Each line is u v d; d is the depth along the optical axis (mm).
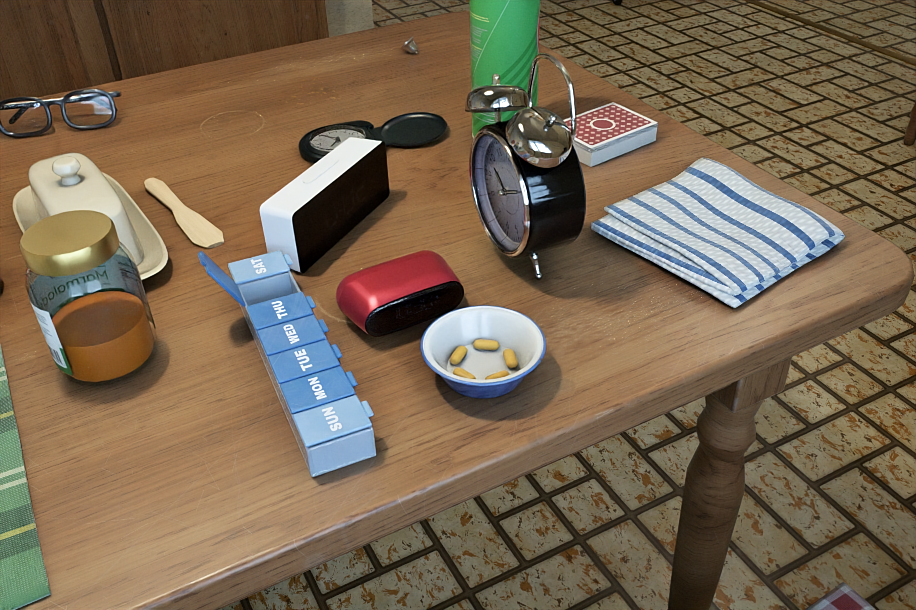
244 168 861
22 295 699
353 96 993
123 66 2280
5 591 472
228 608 1326
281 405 587
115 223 697
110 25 2214
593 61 3023
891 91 2750
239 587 491
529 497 1481
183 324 662
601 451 1561
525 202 631
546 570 1363
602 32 3246
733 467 853
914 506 1441
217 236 755
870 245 719
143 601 468
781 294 669
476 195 717
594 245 732
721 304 661
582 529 1424
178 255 739
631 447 1566
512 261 716
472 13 814
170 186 836
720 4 3456
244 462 546
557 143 607
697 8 3426
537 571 1362
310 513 512
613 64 2996
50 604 468
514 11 793
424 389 595
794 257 692
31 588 473
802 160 2406
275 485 530
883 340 1782
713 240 704
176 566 485
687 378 599
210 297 689
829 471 1507
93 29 2200
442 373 567
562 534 1418
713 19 3321
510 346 616
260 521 509
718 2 3475
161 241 731
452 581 1352
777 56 3009
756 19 3307
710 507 878
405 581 1355
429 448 551
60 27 2164
